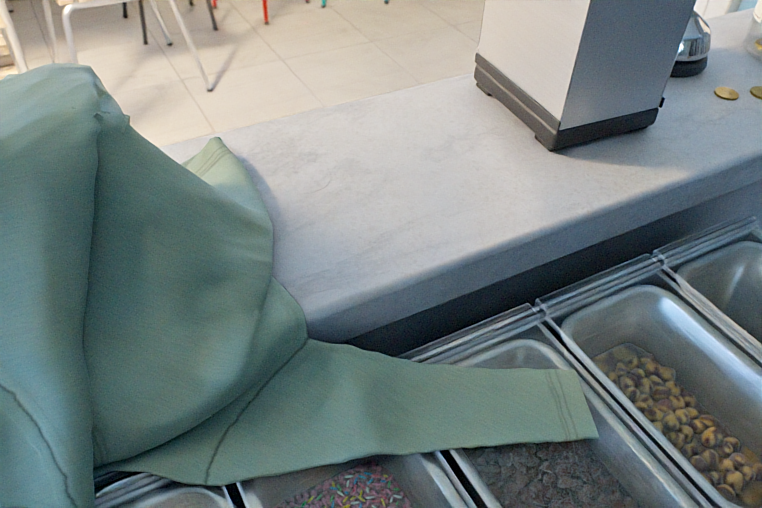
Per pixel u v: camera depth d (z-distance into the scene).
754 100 0.615
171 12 3.250
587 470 0.420
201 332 0.371
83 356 0.345
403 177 0.502
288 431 0.383
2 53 1.963
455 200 0.483
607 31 0.472
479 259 0.444
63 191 0.330
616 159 0.531
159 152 0.366
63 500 0.331
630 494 0.409
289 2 3.394
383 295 0.417
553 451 0.425
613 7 0.459
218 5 3.333
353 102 0.581
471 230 0.459
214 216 0.381
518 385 0.417
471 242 0.449
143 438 0.354
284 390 0.396
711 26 0.739
